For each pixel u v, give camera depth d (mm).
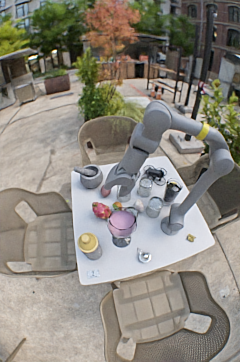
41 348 621
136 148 394
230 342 493
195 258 1208
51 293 1028
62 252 898
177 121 300
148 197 818
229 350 418
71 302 989
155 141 348
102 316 493
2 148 2578
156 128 310
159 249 626
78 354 639
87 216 750
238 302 790
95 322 876
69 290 1063
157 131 317
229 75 3762
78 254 620
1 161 2277
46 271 772
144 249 631
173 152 2251
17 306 880
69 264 838
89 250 485
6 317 764
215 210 1060
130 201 804
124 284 761
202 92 1558
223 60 3250
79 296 1032
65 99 4264
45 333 747
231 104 1151
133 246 643
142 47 6372
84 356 629
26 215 1563
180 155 2203
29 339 662
